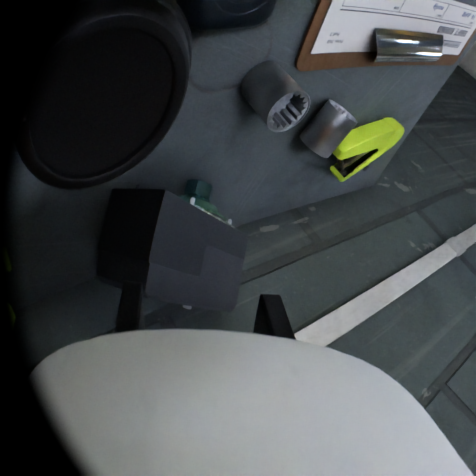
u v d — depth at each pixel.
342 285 0.391
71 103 0.056
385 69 0.330
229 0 0.135
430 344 0.402
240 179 0.305
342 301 0.377
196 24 0.135
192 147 0.230
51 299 0.185
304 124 0.313
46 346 0.161
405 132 0.475
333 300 0.371
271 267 0.354
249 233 0.365
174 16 0.069
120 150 0.082
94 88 0.060
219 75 0.200
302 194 0.412
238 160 0.284
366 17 0.246
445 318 0.443
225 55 0.190
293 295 0.348
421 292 0.451
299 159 0.352
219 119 0.231
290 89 0.212
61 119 0.055
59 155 0.061
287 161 0.340
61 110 0.054
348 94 0.323
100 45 0.052
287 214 0.414
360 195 0.514
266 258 0.358
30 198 0.127
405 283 0.440
